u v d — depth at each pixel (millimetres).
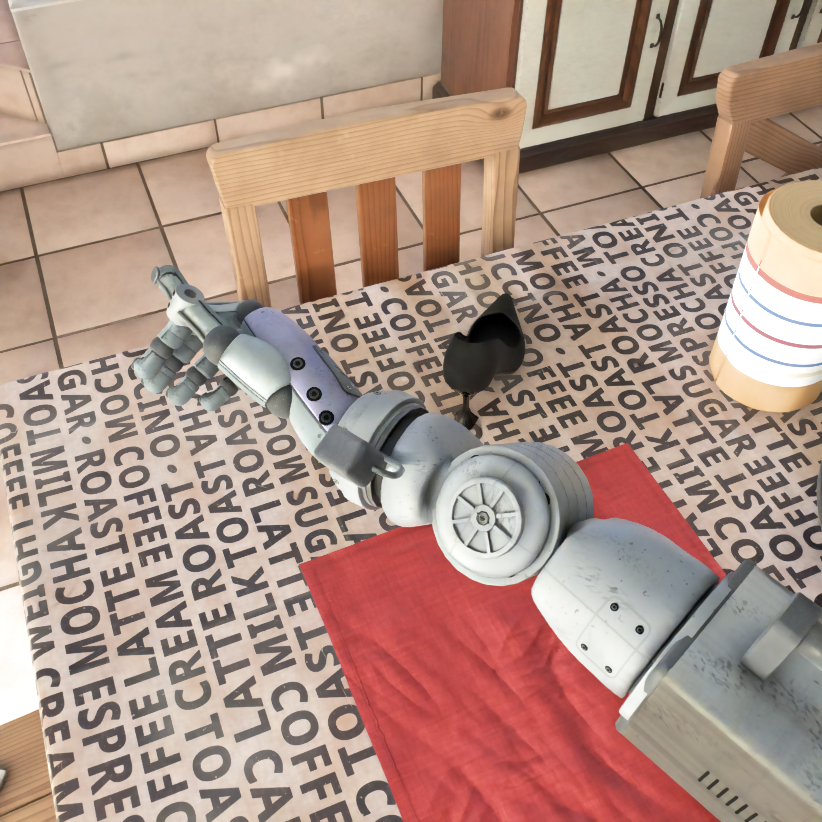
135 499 993
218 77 2659
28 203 2600
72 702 841
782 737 361
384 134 1157
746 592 399
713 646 382
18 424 1057
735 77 1318
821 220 985
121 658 872
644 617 396
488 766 809
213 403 571
